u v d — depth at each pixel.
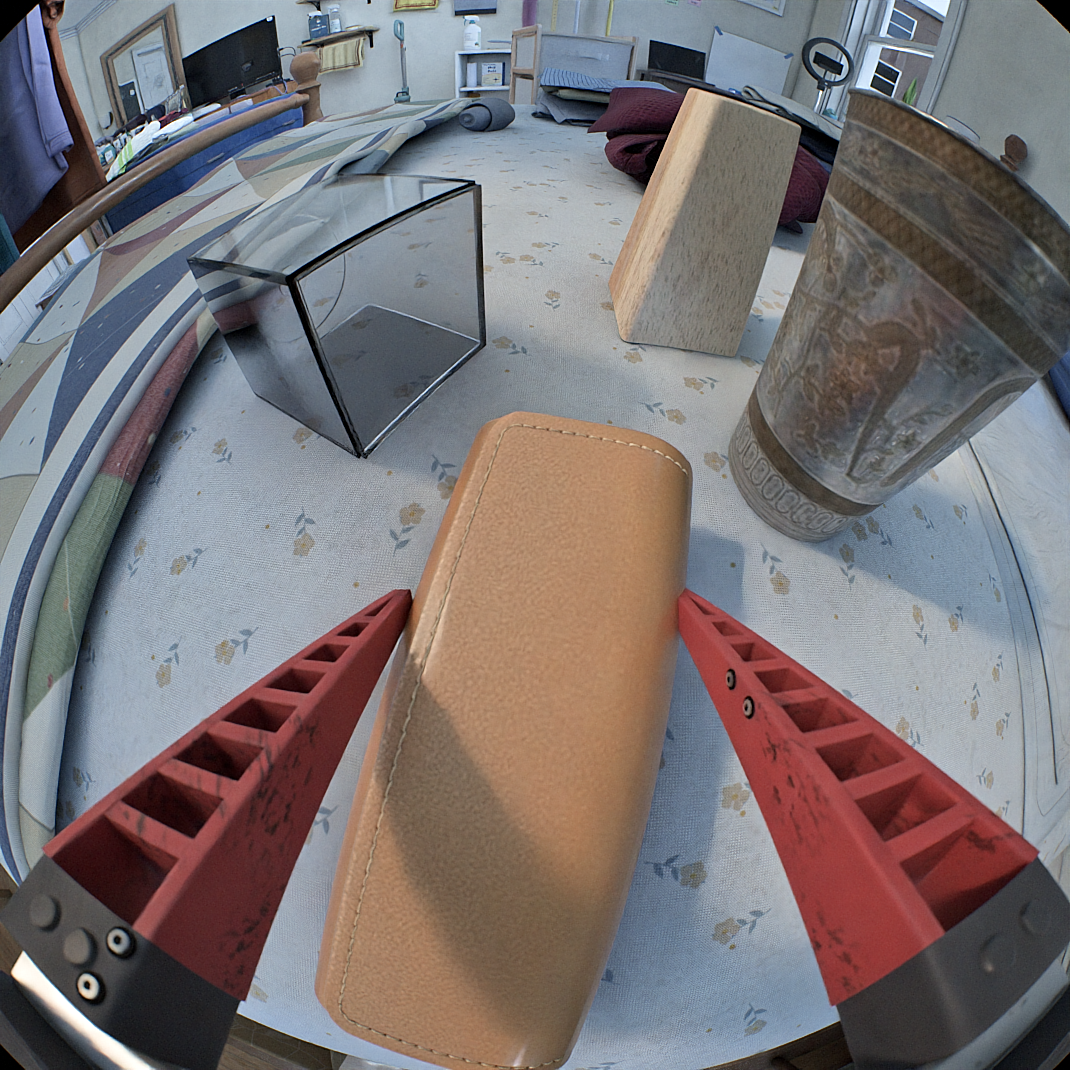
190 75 0.816
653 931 0.082
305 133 0.461
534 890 0.061
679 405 0.165
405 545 0.132
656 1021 0.066
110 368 0.146
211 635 0.113
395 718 0.078
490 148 0.350
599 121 0.286
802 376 0.096
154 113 0.947
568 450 0.105
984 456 0.171
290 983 0.064
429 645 0.084
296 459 0.146
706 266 0.149
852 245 0.061
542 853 0.065
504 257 0.213
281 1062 0.258
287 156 0.358
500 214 0.243
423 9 0.985
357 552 0.130
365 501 0.138
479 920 0.058
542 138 0.403
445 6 0.985
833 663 0.118
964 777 0.096
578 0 0.939
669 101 0.225
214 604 0.118
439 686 0.080
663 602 0.091
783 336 0.101
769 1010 0.063
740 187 0.117
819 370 0.088
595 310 0.194
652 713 0.082
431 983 0.050
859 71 0.721
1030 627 0.123
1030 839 0.070
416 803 0.069
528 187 0.277
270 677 0.059
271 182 0.285
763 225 0.129
